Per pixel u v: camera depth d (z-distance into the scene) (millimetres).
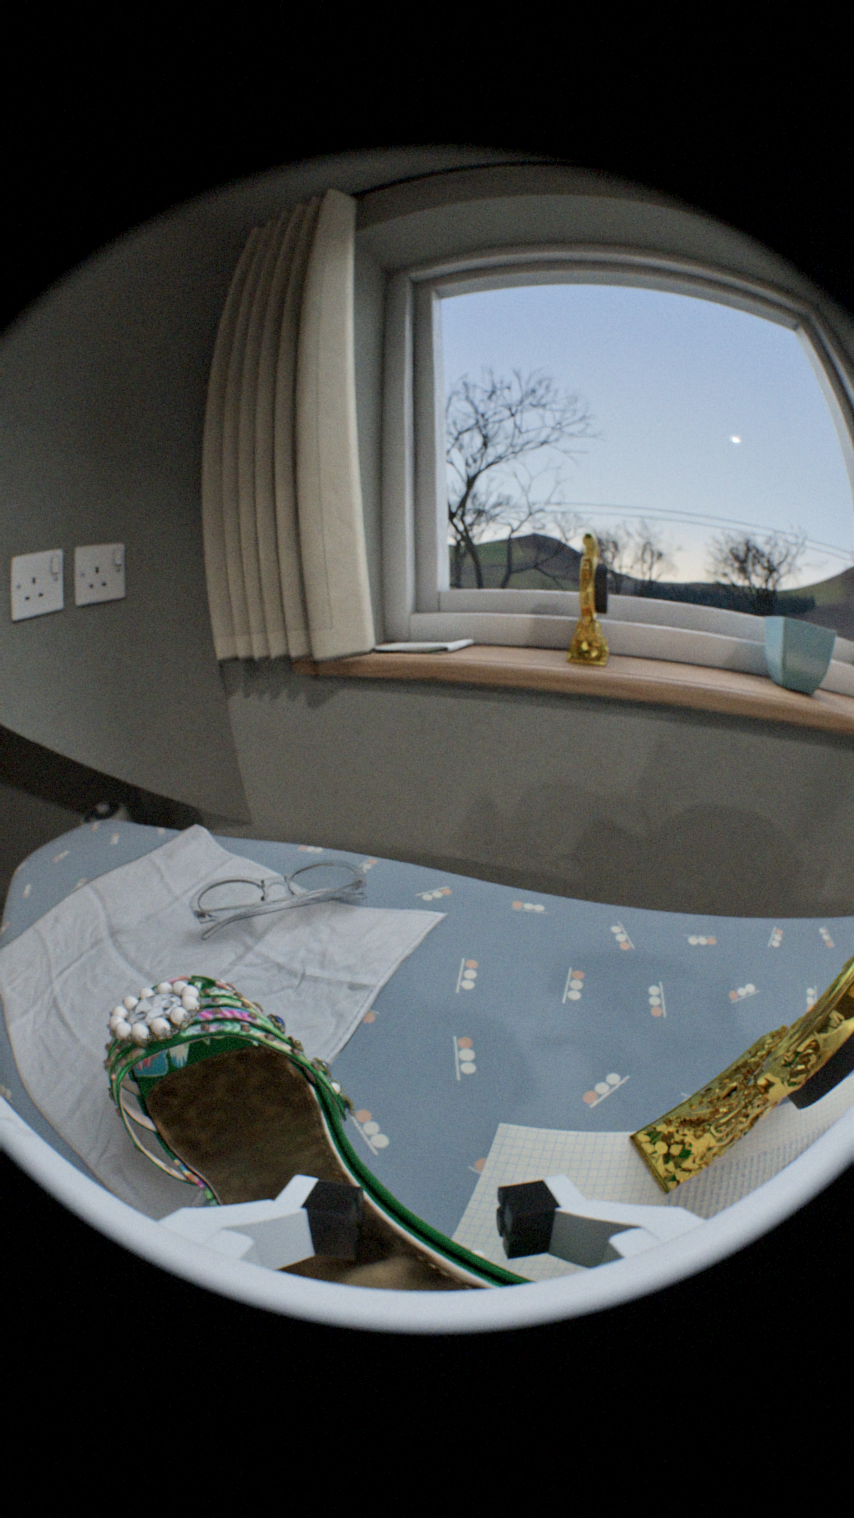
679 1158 56
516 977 202
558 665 390
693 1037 132
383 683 480
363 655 442
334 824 607
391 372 459
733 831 349
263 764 637
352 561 397
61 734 338
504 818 472
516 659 427
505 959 217
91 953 169
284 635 457
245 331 266
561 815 439
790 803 306
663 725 356
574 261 231
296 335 262
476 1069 143
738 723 317
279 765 618
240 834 760
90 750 385
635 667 398
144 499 376
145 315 161
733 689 303
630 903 435
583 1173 73
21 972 116
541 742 421
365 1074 139
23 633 258
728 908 374
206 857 310
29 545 228
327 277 200
